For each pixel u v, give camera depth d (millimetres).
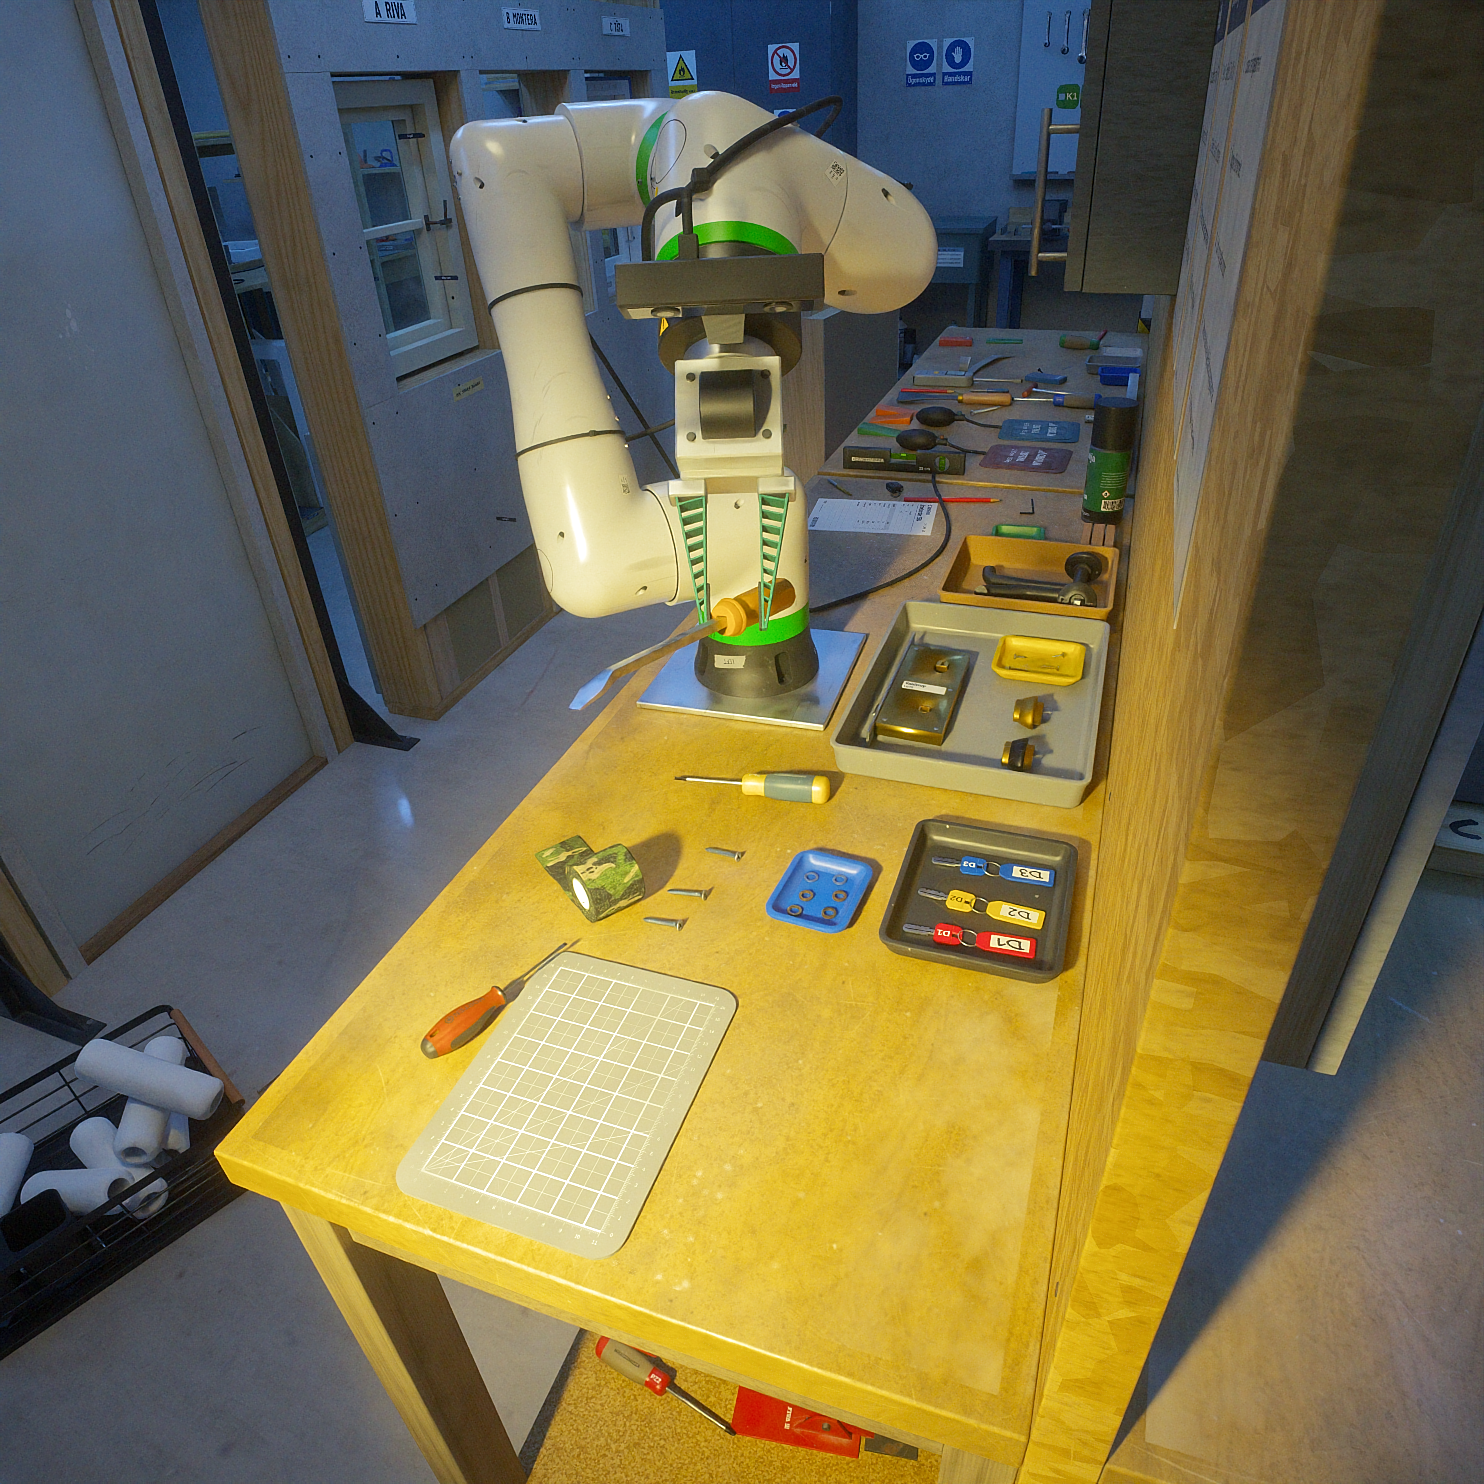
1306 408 228
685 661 1278
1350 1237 616
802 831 991
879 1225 643
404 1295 842
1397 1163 657
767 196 661
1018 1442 536
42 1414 1355
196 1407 1362
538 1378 1385
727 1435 1173
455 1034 768
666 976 833
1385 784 361
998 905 880
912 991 810
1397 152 197
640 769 1095
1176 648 447
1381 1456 513
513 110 5503
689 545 658
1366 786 364
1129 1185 391
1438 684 336
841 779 1062
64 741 2044
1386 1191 640
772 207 662
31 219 1809
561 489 1026
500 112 5611
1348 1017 421
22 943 1964
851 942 860
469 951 872
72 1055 1713
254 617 2481
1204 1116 357
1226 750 280
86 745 2093
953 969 828
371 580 2699
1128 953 448
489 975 847
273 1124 728
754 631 1157
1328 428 228
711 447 644
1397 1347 559
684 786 1065
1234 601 280
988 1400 551
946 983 815
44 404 1895
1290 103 302
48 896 2057
